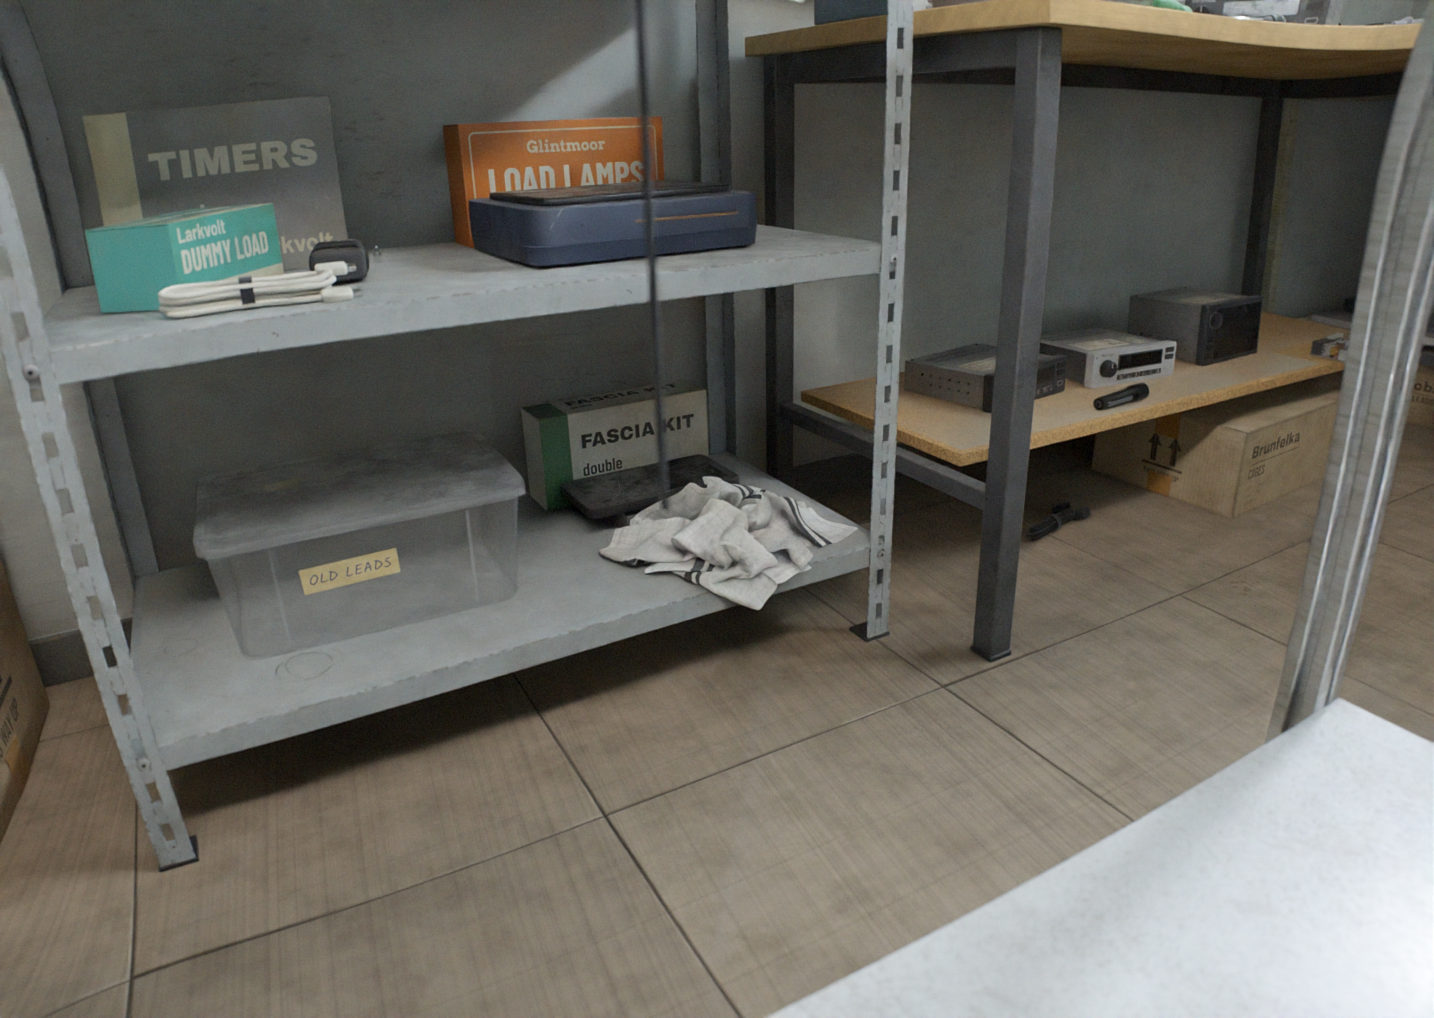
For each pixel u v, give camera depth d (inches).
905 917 32.51
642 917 32.92
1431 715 41.47
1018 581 55.60
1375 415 24.33
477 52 48.63
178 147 38.30
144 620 42.61
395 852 36.15
